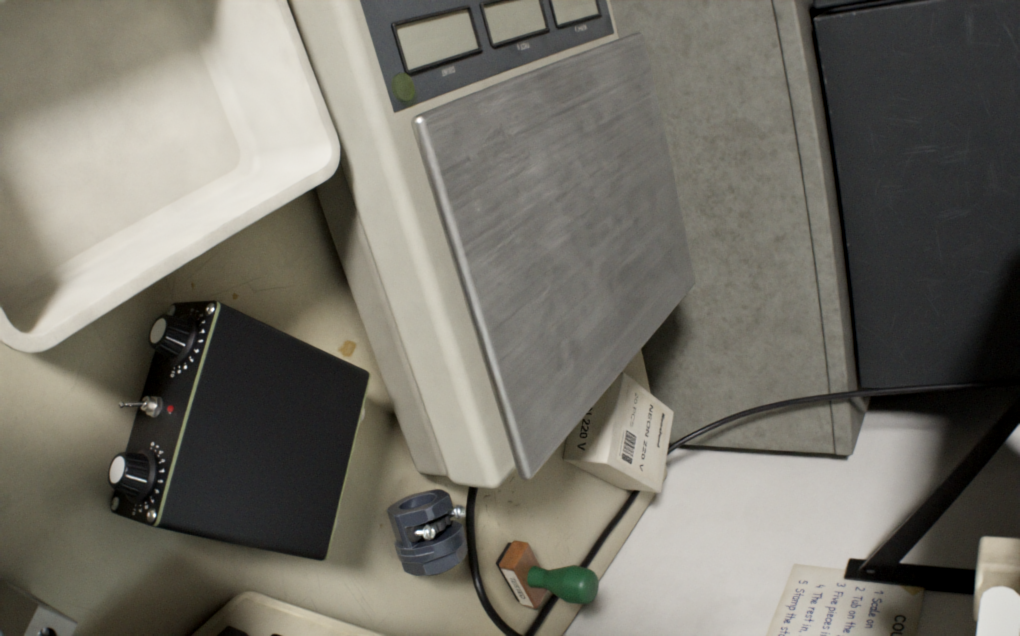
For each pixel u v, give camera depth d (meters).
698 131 0.656
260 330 0.338
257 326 0.337
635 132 0.529
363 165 0.372
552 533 0.610
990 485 0.641
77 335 0.307
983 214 0.580
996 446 0.492
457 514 0.454
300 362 0.356
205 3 0.342
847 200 0.638
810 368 0.700
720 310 0.723
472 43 0.414
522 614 0.575
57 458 0.299
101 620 0.311
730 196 0.668
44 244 0.291
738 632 0.585
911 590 0.563
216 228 0.303
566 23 0.492
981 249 0.593
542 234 0.431
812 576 0.613
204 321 0.322
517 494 0.570
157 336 0.315
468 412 0.414
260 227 0.386
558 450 0.617
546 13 0.475
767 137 0.626
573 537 0.636
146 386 0.331
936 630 0.522
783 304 0.686
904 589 0.566
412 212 0.376
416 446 0.454
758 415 0.752
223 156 0.362
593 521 0.664
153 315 0.337
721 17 0.600
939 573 0.565
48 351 0.296
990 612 0.289
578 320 0.462
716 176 0.666
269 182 0.351
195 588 0.351
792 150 0.620
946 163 0.579
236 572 0.371
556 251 0.443
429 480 0.491
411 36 0.374
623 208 0.512
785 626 0.573
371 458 0.449
